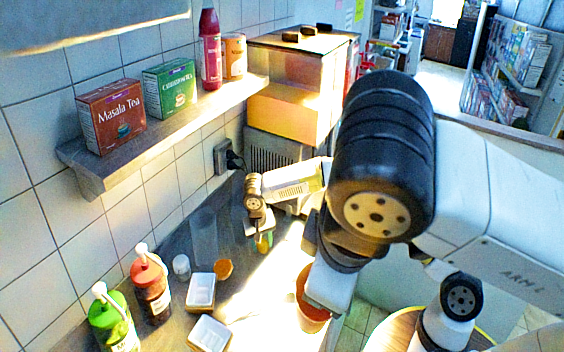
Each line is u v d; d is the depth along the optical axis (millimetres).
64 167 647
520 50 2535
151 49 813
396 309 1993
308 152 1224
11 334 604
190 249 1135
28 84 543
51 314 679
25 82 538
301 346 853
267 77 1033
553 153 1195
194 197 1151
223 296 979
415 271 1806
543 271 166
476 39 4896
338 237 228
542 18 2697
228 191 1364
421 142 164
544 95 2239
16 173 555
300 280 456
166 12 157
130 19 137
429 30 8414
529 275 174
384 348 845
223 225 1249
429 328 784
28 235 598
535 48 2201
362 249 229
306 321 478
